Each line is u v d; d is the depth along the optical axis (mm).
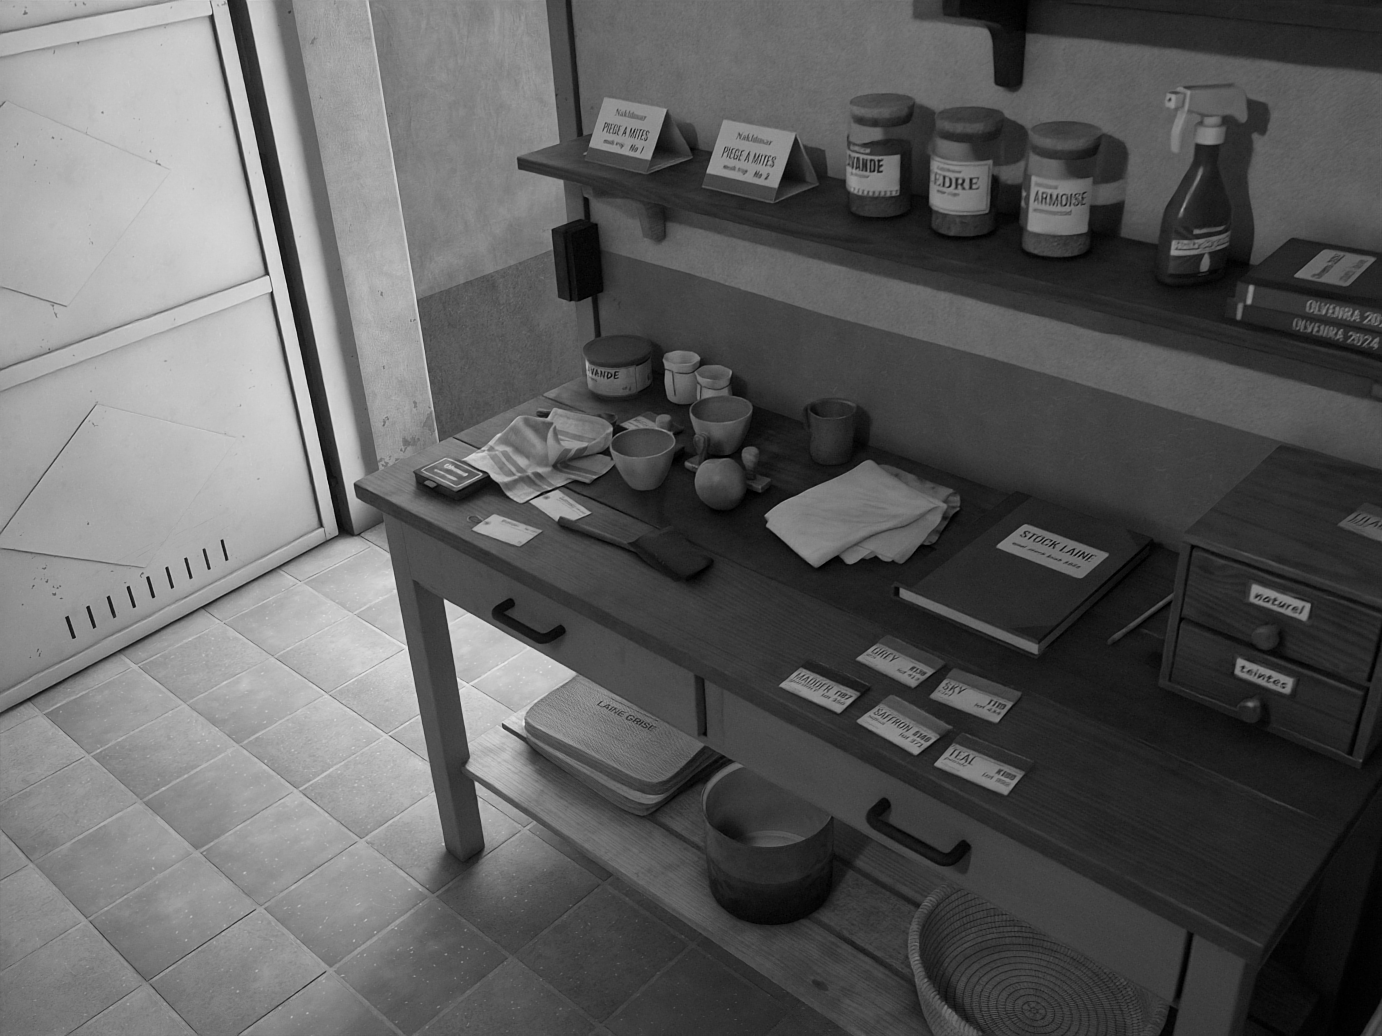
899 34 1839
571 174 2102
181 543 3192
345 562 3451
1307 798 1439
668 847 2223
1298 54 1505
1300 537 1484
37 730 2911
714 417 2198
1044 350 1888
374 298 3429
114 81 2747
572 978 2276
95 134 2749
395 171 3465
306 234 3167
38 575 2934
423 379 3630
